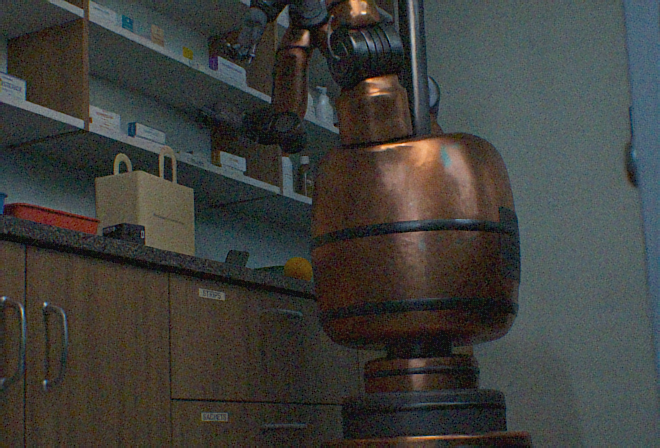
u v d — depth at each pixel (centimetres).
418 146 205.2
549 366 338.6
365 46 204.6
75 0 239.2
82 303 195.7
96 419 195.1
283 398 248.7
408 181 203.4
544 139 349.3
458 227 201.3
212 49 316.1
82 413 192.2
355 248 204.7
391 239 202.0
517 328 345.2
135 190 226.7
